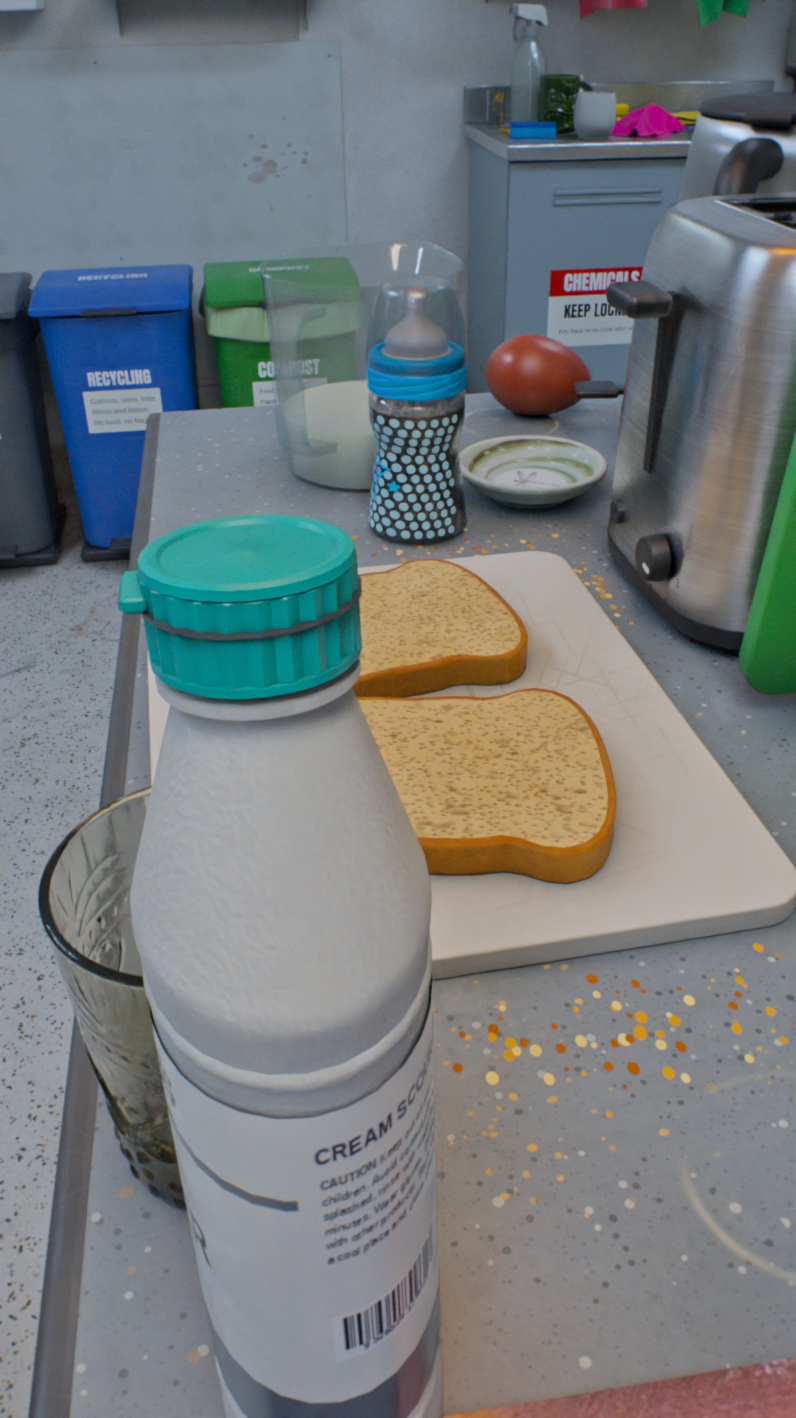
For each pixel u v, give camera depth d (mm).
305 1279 198
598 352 2639
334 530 177
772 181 677
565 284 2543
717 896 403
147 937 183
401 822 189
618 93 2756
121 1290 295
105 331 2489
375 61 2660
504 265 2522
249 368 2580
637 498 597
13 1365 1168
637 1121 337
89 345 2501
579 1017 372
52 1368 278
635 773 465
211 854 172
